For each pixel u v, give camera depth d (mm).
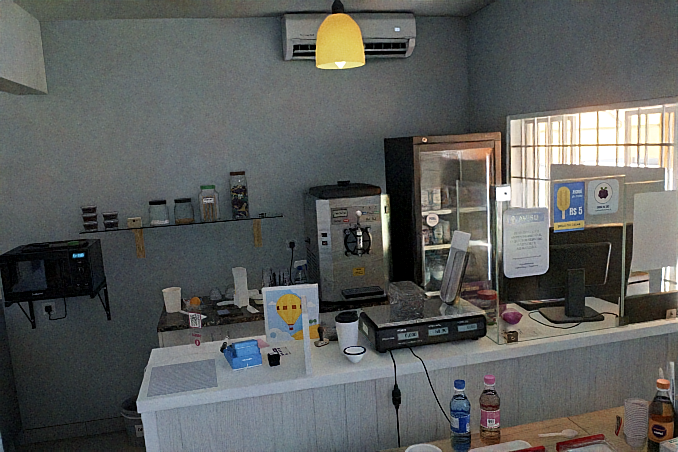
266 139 3730
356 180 3905
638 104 2427
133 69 3488
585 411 2108
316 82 3752
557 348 2015
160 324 3201
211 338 3263
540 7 3046
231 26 3583
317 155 3821
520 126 3551
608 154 3862
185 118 3598
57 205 3496
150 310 3712
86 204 3534
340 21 1850
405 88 3894
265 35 3638
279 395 1826
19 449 3578
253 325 3309
